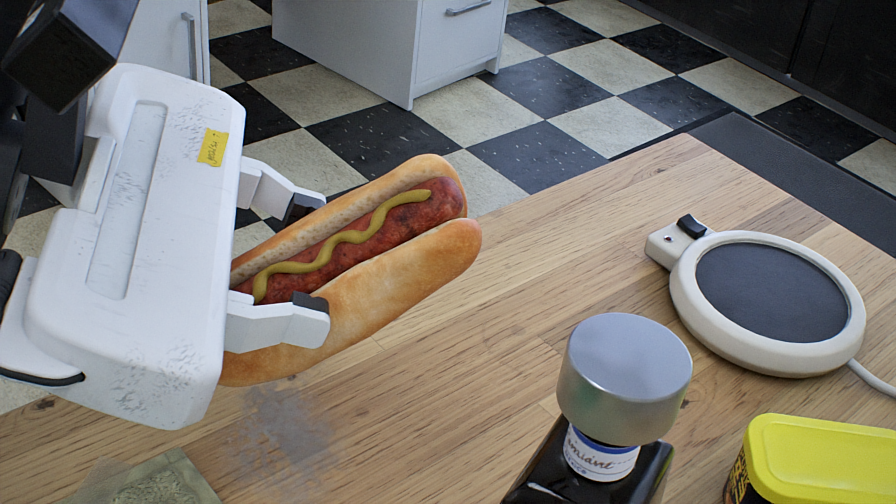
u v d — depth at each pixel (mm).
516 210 660
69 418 466
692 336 570
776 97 2926
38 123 349
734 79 2996
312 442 473
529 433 494
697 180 719
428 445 480
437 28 2502
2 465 437
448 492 457
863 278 638
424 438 484
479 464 473
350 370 518
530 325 563
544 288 593
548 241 634
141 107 437
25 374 309
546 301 583
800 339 544
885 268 651
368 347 534
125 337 320
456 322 559
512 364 535
